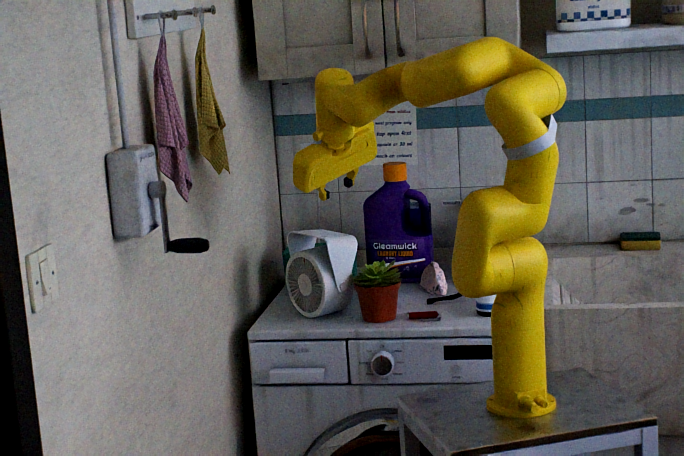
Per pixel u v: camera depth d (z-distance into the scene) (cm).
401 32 266.2
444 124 299.0
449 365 249.1
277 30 270.8
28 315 160.6
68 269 174.2
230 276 261.2
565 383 226.6
